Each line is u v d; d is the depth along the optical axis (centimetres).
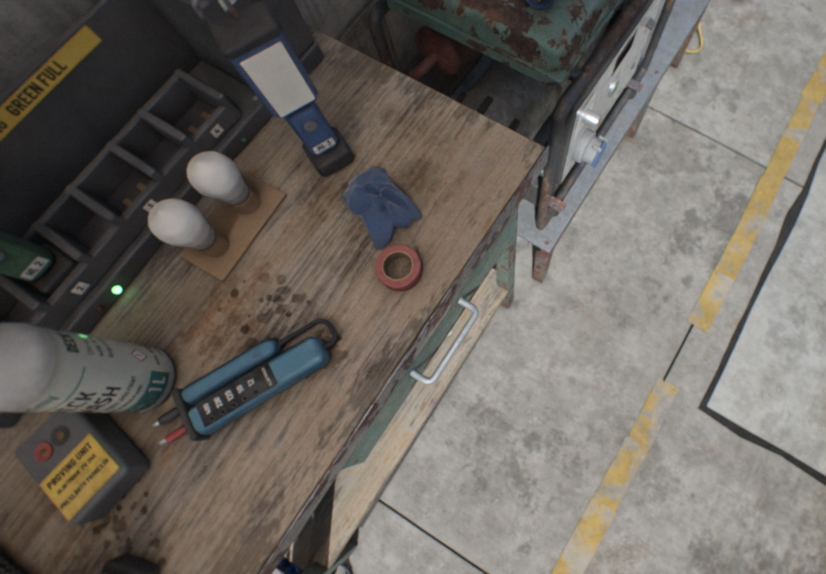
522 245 148.3
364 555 125.2
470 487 130.0
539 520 127.7
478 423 134.6
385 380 52.8
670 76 166.6
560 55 61.5
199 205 58.5
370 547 125.8
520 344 140.7
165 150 57.3
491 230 57.5
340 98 62.7
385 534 126.7
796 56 169.4
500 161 60.0
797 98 164.4
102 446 46.9
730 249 148.6
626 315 143.0
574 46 61.9
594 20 63.3
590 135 87.4
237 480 49.7
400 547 125.8
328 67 64.1
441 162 60.0
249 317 54.6
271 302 55.0
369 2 88.2
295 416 51.6
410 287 55.0
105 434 48.0
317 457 50.4
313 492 49.5
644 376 138.1
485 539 126.4
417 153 60.3
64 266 49.7
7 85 46.7
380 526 127.2
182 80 55.2
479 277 72.6
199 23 49.0
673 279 146.1
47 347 37.1
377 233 56.4
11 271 45.5
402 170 59.7
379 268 54.1
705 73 167.1
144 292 55.4
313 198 58.7
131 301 55.1
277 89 44.1
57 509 48.8
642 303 144.0
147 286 55.6
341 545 105.5
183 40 57.2
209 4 46.3
